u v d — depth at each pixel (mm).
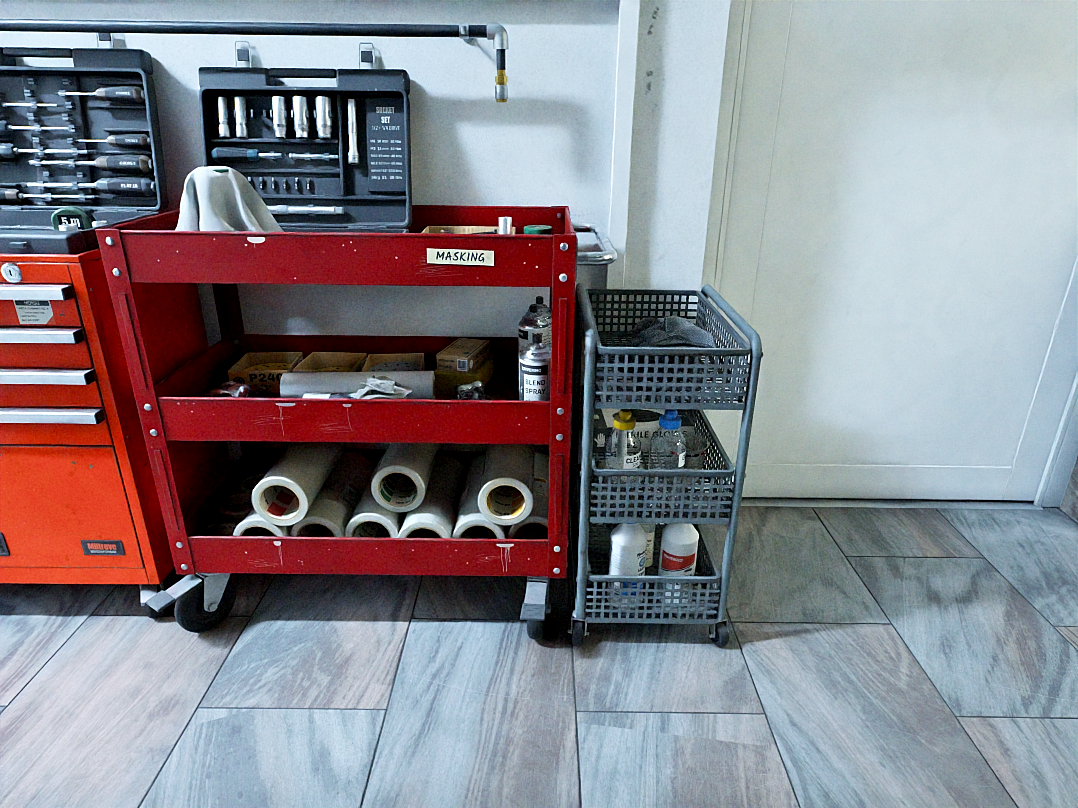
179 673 1348
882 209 1659
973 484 1943
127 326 1191
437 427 1267
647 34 1400
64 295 1173
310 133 1447
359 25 1332
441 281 1162
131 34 1406
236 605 1535
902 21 1507
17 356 1240
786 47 1524
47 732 1219
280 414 1258
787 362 1811
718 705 1286
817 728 1241
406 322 1636
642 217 1539
